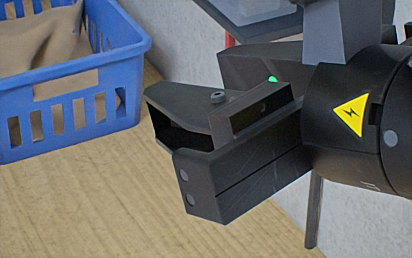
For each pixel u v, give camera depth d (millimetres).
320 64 326
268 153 316
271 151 317
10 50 1221
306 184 1001
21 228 1040
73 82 1283
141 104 1259
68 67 1083
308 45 327
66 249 1010
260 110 327
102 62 1103
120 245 1017
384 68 305
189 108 354
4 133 1107
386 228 871
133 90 1168
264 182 316
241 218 1056
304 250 1010
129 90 1165
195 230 1038
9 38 1227
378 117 302
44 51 1275
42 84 1272
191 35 1183
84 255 1002
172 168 1137
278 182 321
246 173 310
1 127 1099
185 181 311
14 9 1502
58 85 1264
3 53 1222
